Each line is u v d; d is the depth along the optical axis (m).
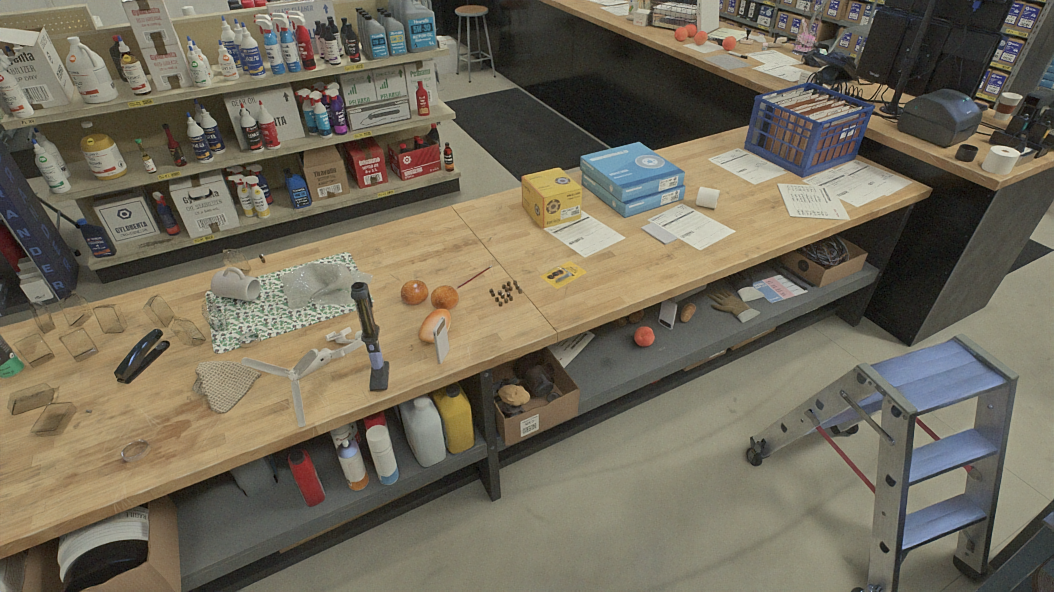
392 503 2.176
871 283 2.847
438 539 2.147
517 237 2.285
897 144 2.594
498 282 2.060
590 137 4.893
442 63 6.150
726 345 2.469
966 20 2.499
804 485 2.304
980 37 2.468
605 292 2.009
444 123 5.171
